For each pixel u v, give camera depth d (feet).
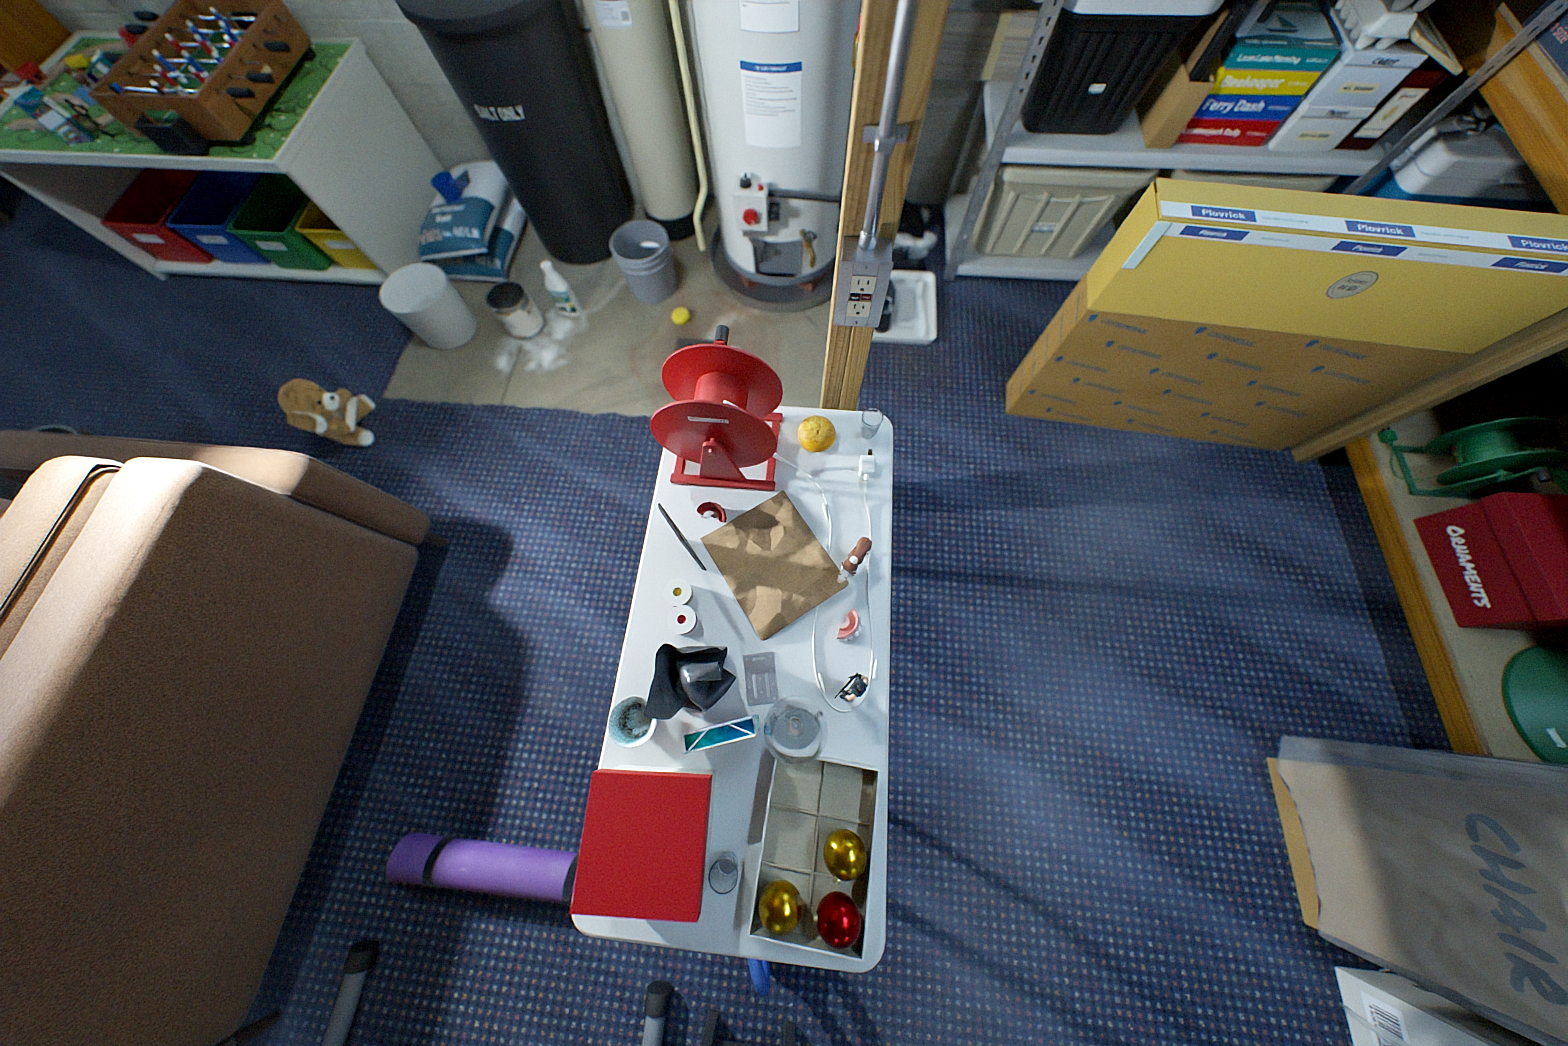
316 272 6.633
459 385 6.135
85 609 2.639
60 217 7.426
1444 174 4.656
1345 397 4.592
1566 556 3.732
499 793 4.480
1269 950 3.930
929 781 4.422
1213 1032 3.763
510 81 4.727
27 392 6.259
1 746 2.401
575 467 5.662
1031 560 5.125
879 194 1.817
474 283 6.740
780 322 6.355
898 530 5.283
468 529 5.421
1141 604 4.933
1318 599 4.905
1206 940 3.964
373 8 5.499
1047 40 4.087
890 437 2.957
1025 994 3.873
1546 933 2.740
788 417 3.023
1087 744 4.495
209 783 3.196
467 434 5.860
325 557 3.852
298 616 3.671
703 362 2.421
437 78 6.105
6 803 2.376
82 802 2.617
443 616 5.080
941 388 5.913
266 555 3.421
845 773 2.307
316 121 5.340
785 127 4.450
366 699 4.805
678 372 2.520
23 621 2.621
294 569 3.620
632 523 5.394
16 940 2.425
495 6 4.247
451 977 4.009
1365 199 3.376
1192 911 4.034
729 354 2.343
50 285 6.923
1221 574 5.020
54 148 5.215
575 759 4.564
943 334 6.201
